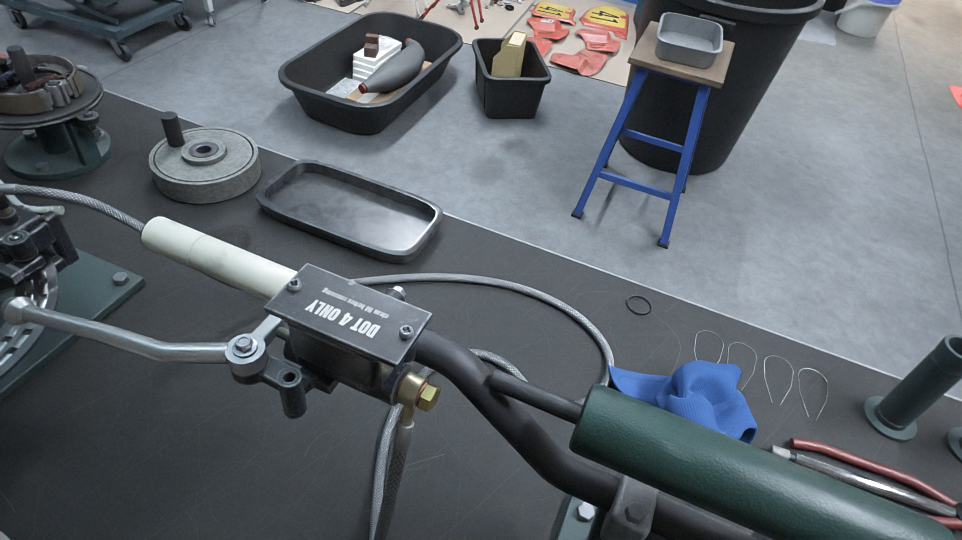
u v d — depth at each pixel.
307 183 0.789
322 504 0.496
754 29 2.043
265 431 0.537
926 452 0.595
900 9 4.402
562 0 3.815
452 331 0.641
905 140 2.965
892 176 2.708
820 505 0.302
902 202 2.564
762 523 0.309
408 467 0.527
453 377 0.356
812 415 0.612
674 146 2.319
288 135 2.443
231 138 0.794
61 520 0.466
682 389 0.546
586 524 0.497
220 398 0.556
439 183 2.319
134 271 0.655
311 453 0.527
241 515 0.483
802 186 2.571
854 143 2.889
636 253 2.146
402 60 2.599
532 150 2.552
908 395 0.578
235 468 0.510
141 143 0.819
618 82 3.080
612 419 0.325
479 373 0.357
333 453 0.529
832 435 0.597
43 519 0.466
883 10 3.783
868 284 2.157
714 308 1.989
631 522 0.355
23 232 0.499
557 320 0.668
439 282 0.691
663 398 0.576
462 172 2.386
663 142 2.327
